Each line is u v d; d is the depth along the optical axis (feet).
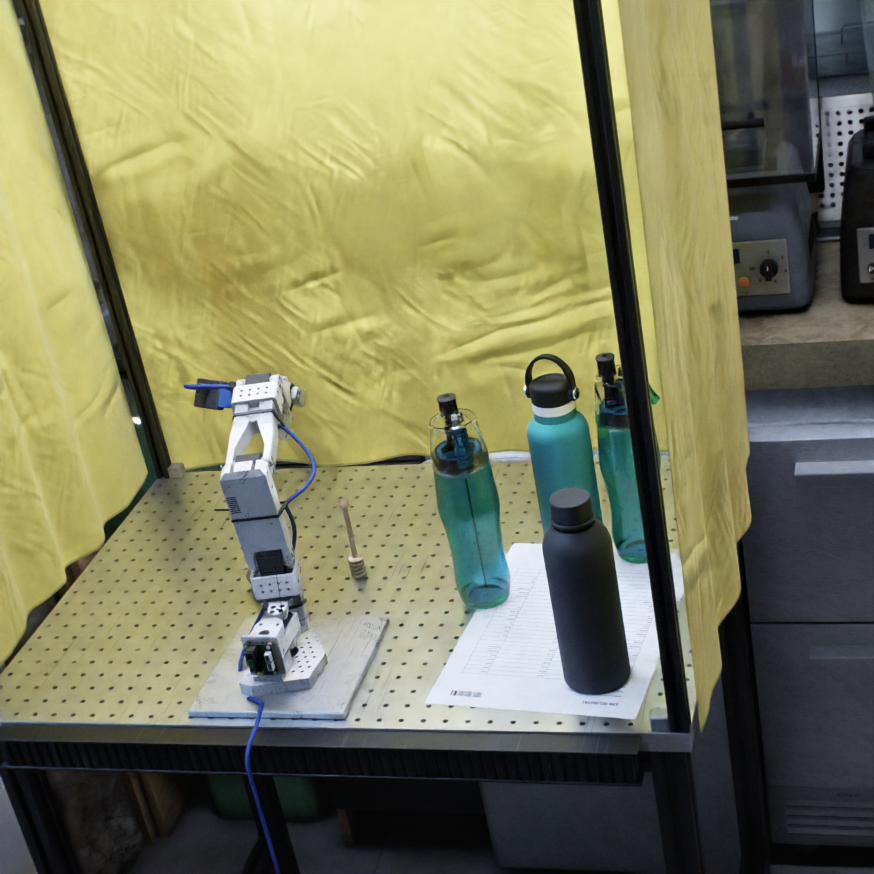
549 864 8.767
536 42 6.327
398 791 9.077
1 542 6.513
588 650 5.438
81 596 6.781
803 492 7.486
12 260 6.563
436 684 5.751
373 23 6.414
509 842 8.759
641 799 8.375
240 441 5.837
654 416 6.978
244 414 5.901
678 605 5.942
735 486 6.178
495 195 6.665
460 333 7.040
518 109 6.457
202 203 7.054
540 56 6.352
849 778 8.239
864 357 7.008
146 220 7.138
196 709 5.818
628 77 4.238
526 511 6.783
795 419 7.520
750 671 8.076
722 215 6.238
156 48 6.742
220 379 7.497
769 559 7.711
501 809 8.654
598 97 4.292
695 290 5.224
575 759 5.316
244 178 6.883
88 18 6.724
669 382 4.725
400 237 6.855
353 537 6.467
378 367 7.241
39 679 6.245
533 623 5.999
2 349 6.589
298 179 6.824
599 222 6.643
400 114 6.582
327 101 6.665
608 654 5.456
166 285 7.281
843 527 7.525
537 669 5.727
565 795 8.492
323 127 6.718
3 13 6.611
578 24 4.194
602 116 4.315
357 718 5.652
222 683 5.942
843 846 8.765
